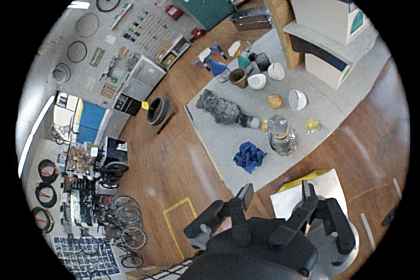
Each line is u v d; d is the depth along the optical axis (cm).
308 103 51.4
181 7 218.0
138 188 287.7
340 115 41.1
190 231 9.7
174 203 204.2
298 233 6.5
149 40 268.6
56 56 134.1
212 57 241.7
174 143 238.3
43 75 119.4
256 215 129.0
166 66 346.7
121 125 440.0
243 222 9.0
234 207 12.1
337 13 13.5
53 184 190.4
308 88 52.3
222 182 164.7
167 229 200.2
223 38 241.2
